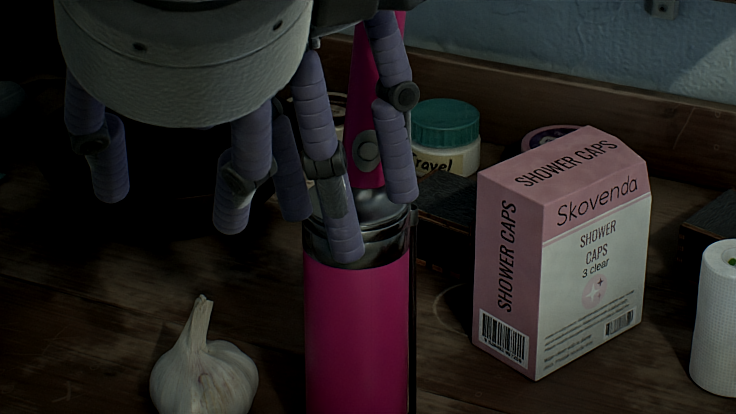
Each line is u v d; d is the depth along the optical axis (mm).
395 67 644
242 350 861
